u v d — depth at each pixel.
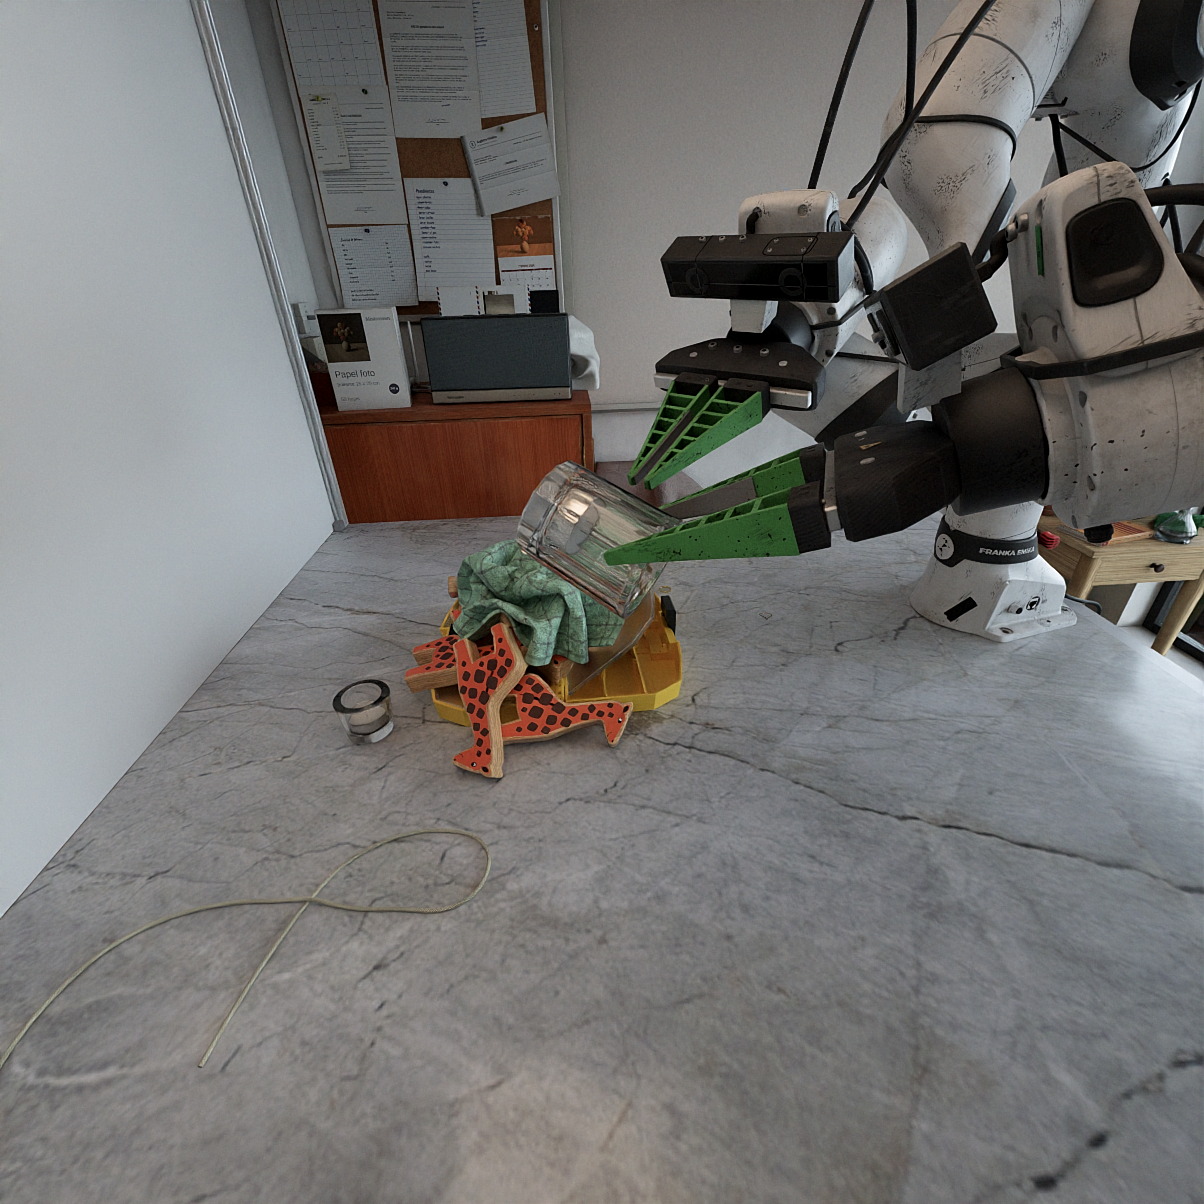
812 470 0.307
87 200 0.628
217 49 0.856
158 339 0.726
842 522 0.223
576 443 1.415
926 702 0.706
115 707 0.628
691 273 0.391
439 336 1.331
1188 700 0.698
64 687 0.567
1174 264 0.184
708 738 0.662
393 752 0.655
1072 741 0.644
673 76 1.420
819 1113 0.368
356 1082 0.389
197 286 0.810
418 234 1.531
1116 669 0.753
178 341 0.763
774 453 1.948
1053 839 0.537
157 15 0.758
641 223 1.567
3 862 0.499
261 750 0.662
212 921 0.488
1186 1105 0.367
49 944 0.474
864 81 1.452
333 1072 0.394
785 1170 0.346
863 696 0.719
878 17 1.394
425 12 1.315
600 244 1.584
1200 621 2.325
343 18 1.324
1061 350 0.211
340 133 1.426
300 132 1.429
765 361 0.390
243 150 0.914
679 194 1.541
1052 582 0.819
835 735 0.661
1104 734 0.652
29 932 0.484
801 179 1.545
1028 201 0.215
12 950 0.471
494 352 1.352
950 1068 0.387
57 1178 0.351
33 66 0.571
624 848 0.539
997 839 0.538
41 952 0.469
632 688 0.740
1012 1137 0.356
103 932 0.482
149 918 0.492
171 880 0.522
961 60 0.463
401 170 1.464
